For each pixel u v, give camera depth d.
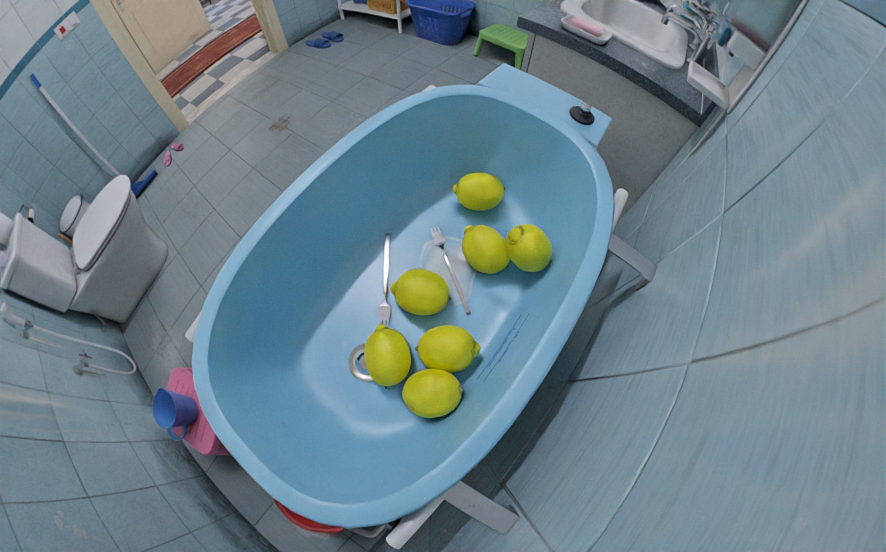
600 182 0.413
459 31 1.738
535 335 0.367
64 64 0.564
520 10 1.528
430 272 0.506
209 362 0.323
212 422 0.289
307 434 0.401
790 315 0.117
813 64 0.114
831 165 0.099
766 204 0.186
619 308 0.471
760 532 0.057
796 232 0.134
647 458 0.188
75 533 0.201
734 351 0.163
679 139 0.543
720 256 0.243
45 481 0.218
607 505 0.187
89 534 0.240
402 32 1.923
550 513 0.249
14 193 0.564
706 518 0.096
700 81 0.358
